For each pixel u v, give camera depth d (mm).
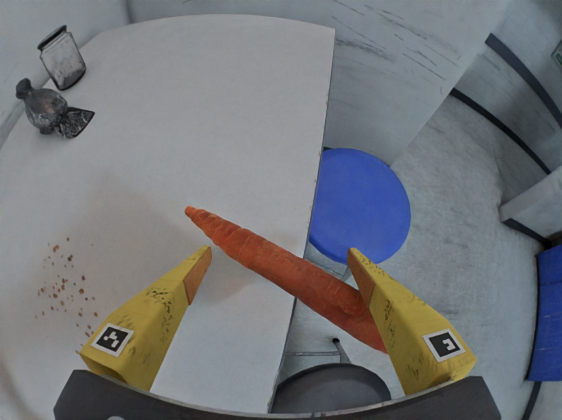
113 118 231
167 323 74
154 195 197
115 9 382
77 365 119
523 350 747
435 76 535
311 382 374
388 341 72
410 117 738
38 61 221
